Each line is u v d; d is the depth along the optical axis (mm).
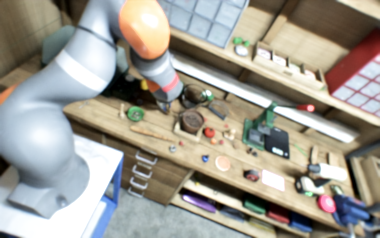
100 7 518
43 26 1230
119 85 1172
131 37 521
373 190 1259
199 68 1309
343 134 1363
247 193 1414
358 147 1464
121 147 1218
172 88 840
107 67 539
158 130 1135
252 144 1253
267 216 1393
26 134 492
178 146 1110
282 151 1280
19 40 1114
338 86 980
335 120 1344
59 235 735
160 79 776
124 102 1184
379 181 1246
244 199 1412
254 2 1008
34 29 1177
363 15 927
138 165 1327
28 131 495
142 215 1671
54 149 527
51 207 737
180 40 1260
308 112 1317
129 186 1644
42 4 1161
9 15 1006
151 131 1119
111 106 1145
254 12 1039
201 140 1177
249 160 1189
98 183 874
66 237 737
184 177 1269
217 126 1276
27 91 514
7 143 484
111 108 1135
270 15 1029
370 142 1405
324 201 1103
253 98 1358
